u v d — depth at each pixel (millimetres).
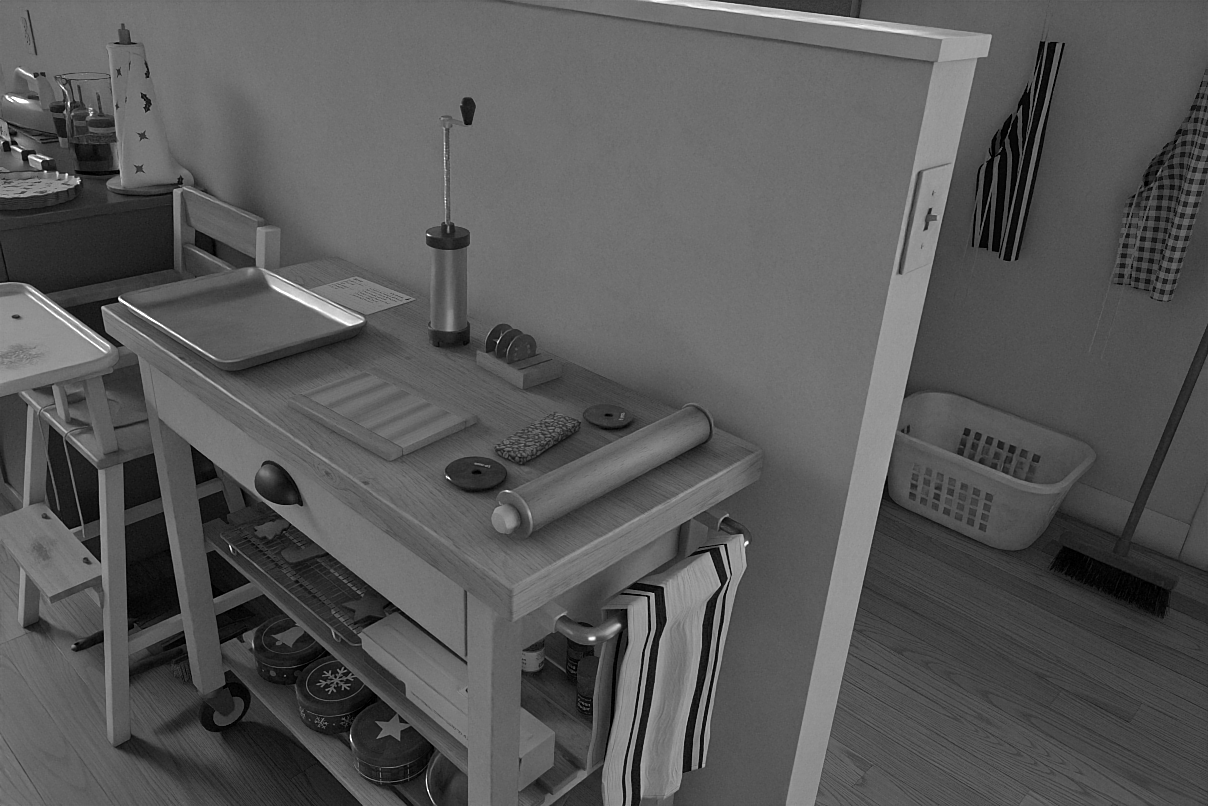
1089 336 2586
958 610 2339
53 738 1832
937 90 993
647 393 1381
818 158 1086
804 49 1060
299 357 1371
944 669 2147
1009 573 2490
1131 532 2369
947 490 2796
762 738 1422
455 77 1470
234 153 2019
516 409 1264
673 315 1304
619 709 1052
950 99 1021
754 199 1161
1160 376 2493
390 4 1527
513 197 1458
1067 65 2434
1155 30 2283
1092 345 2587
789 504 1259
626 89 1248
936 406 2888
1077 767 1911
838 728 1969
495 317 1572
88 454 1685
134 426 1777
